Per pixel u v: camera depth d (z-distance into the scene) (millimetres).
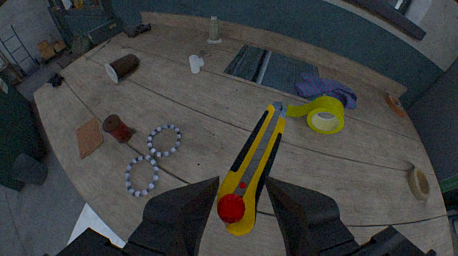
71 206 389
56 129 166
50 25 1246
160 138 243
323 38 504
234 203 90
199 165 224
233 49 539
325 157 266
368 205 186
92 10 754
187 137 258
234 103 342
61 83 258
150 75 366
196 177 207
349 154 274
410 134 339
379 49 434
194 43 540
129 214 134
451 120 257
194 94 343
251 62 486
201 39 572
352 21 415
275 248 141
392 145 300
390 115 400
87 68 338
